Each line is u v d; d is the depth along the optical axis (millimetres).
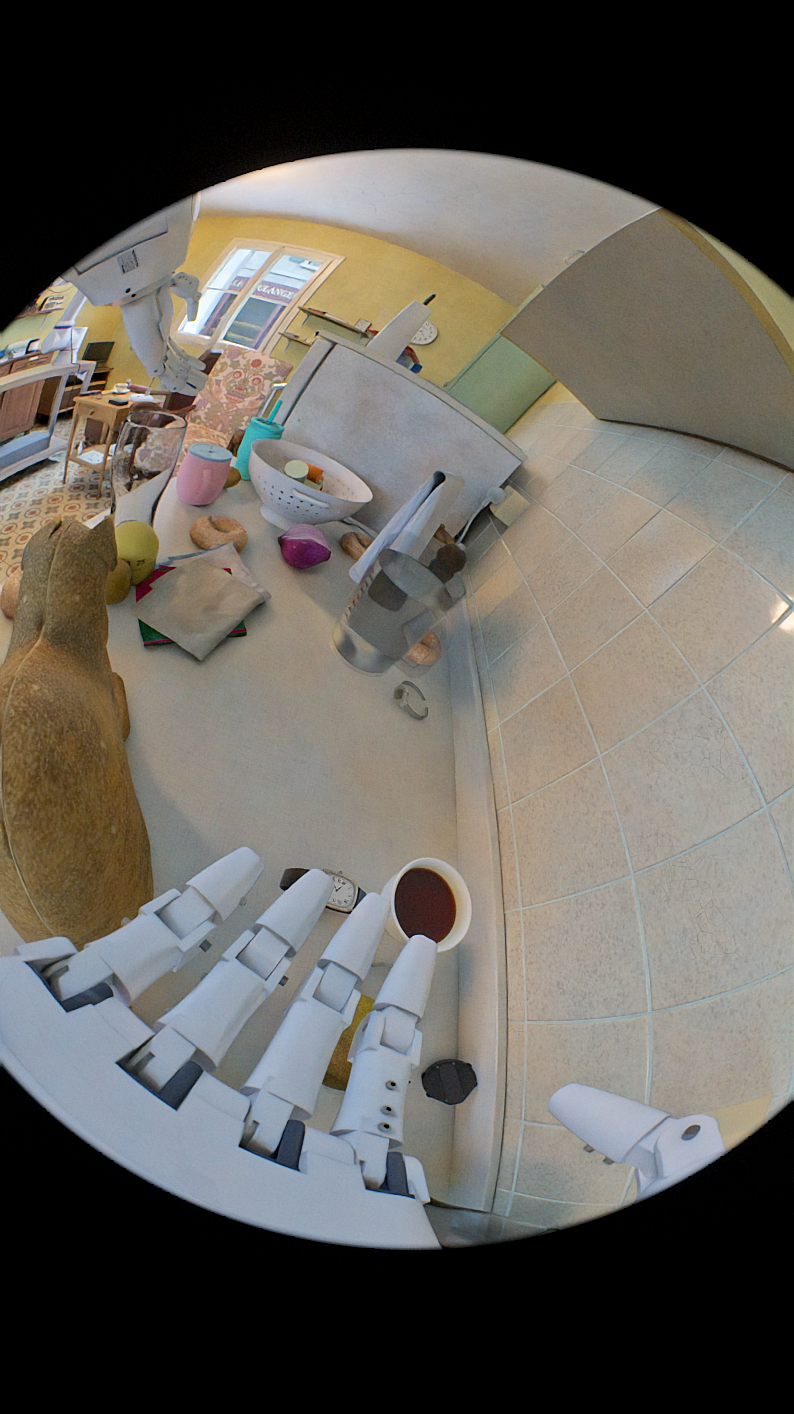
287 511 455
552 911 232
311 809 279
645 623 276
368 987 205
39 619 100
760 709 152
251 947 61
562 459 555
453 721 473
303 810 274
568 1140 66
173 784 214
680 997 108
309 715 336
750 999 65
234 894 70
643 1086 74
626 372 242
